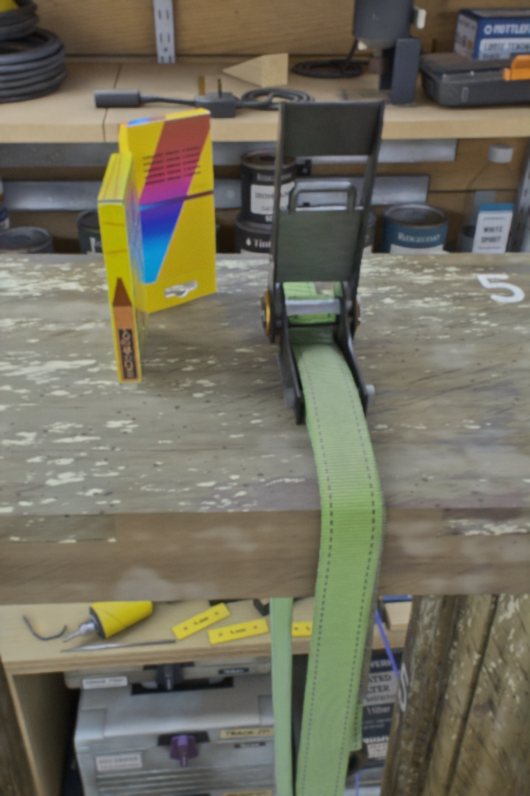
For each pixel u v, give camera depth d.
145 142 0.405
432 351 0.422
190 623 1.322
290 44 1.241
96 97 0.963
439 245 1.295
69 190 1.301
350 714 0.376
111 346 0.423
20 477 0.329
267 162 1.207
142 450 0.345
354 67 1.185
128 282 0.358
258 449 0.347
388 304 0.470
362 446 0.328
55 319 0.447
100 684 1.493
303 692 1.804
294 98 1.009
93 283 0.488
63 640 1.254
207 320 0.450
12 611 1.345
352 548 0.316
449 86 0.968
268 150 1.252
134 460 0.339
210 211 0.449
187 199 0.436
